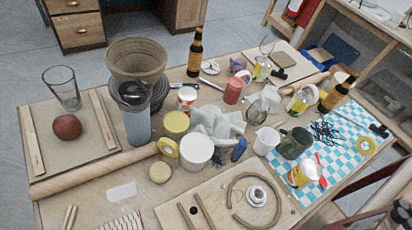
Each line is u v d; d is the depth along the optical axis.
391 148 2.049
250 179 0.722
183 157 0.641
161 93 0.768
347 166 0.843
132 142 0.697
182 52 2.334
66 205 0.586
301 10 2.373
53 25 1.744
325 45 2.751
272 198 0.696
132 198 0.629
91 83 1.848
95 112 0.766
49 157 0.641
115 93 0.730
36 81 1.754
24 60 1.864
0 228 1.136
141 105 0.560
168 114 0.747
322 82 1.154
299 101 0.883
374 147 0.836
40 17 2.257
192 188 0.668
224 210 0.645
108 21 2.431
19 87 1.689
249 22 3.026
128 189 0.642
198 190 0.668
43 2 1.593
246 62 1.035
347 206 1.595
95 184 0.633
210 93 0.946
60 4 1.644
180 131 0.714
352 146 0.912
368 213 0.561
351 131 0.966
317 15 2.225
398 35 1.716
